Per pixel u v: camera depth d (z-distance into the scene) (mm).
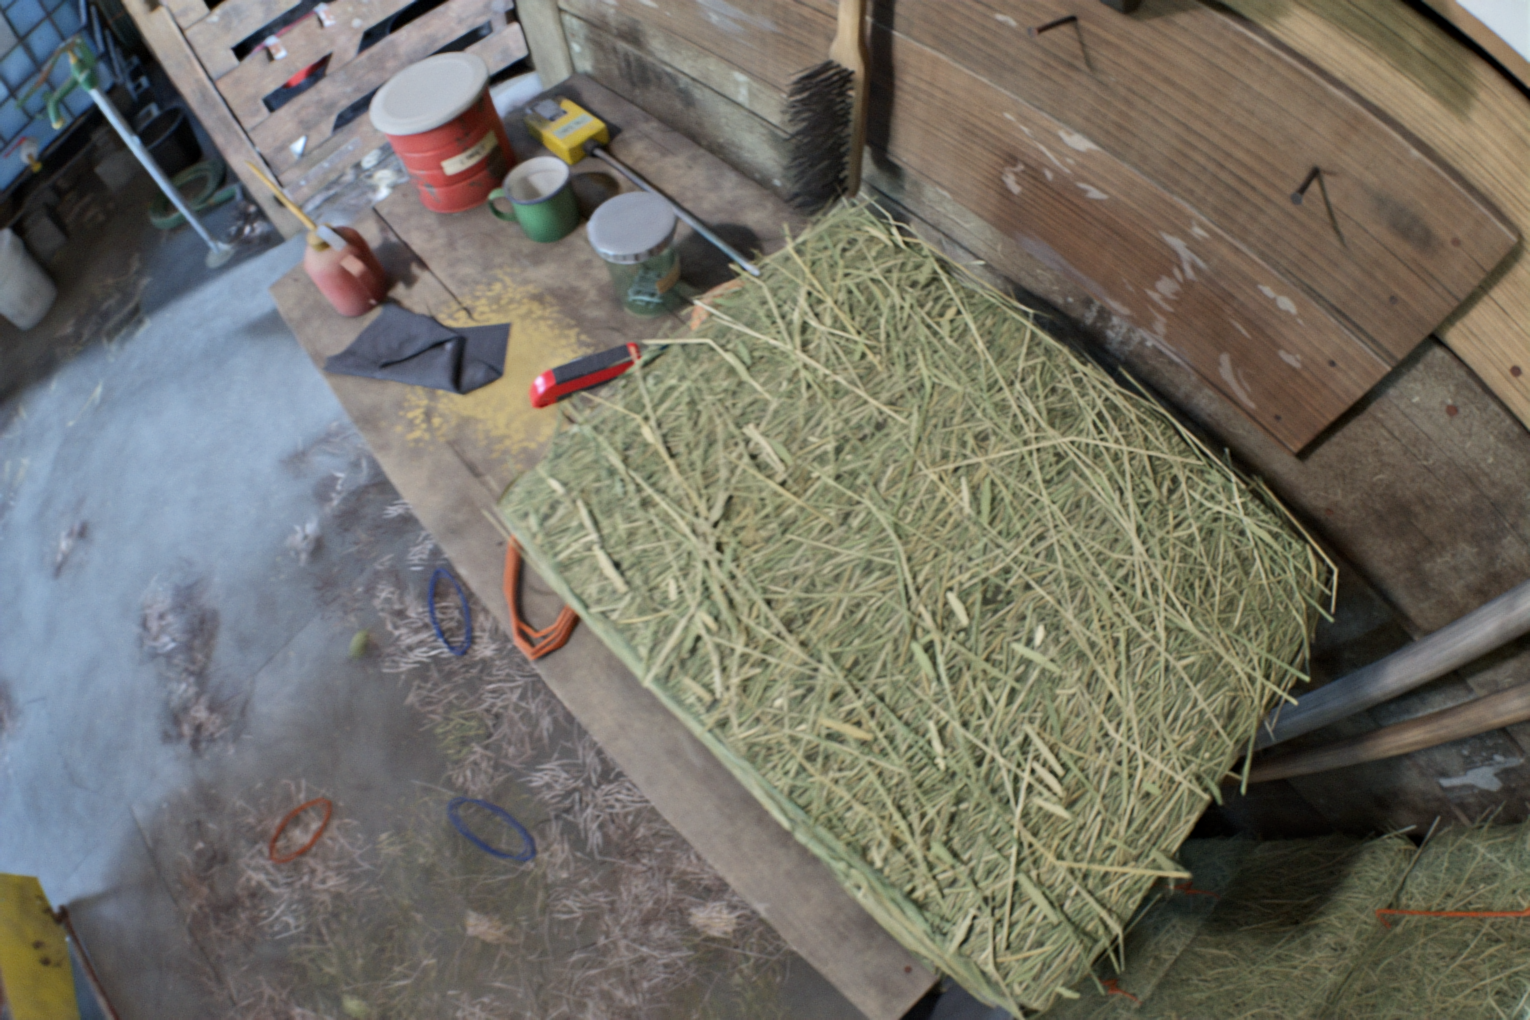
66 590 1630
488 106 857
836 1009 1256
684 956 1302
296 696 1523
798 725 384
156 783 1416
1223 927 799
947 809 359
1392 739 519
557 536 434
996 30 498
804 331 486
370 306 867
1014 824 353
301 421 1836
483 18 2118
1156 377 661
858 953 573
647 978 1283
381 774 1454
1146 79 435
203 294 2069
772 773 377
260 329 1984
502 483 766
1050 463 441
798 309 487
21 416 1911
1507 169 280
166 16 1315
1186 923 921
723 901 1349
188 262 2144
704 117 931
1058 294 690
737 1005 1263
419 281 890
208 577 1648
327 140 2015
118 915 1257
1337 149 359
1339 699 550
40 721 1459
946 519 428
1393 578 557
